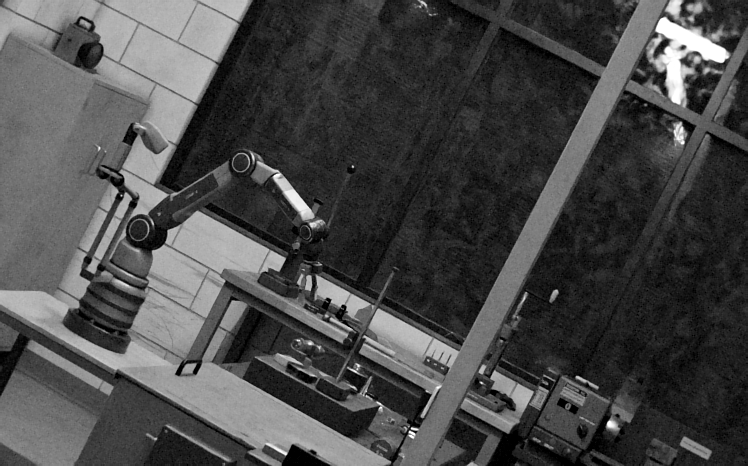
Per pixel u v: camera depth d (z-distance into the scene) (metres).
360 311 7.393
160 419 3.672
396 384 6.886
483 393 6.930
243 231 7.737
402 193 7.680
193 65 7.823
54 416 7.342
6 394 7.275
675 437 7.299
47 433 6.991
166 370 3.967
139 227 5.115
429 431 4.356
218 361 7.721
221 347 7.728
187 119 7.820
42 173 7.110
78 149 7.288
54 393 7.772
